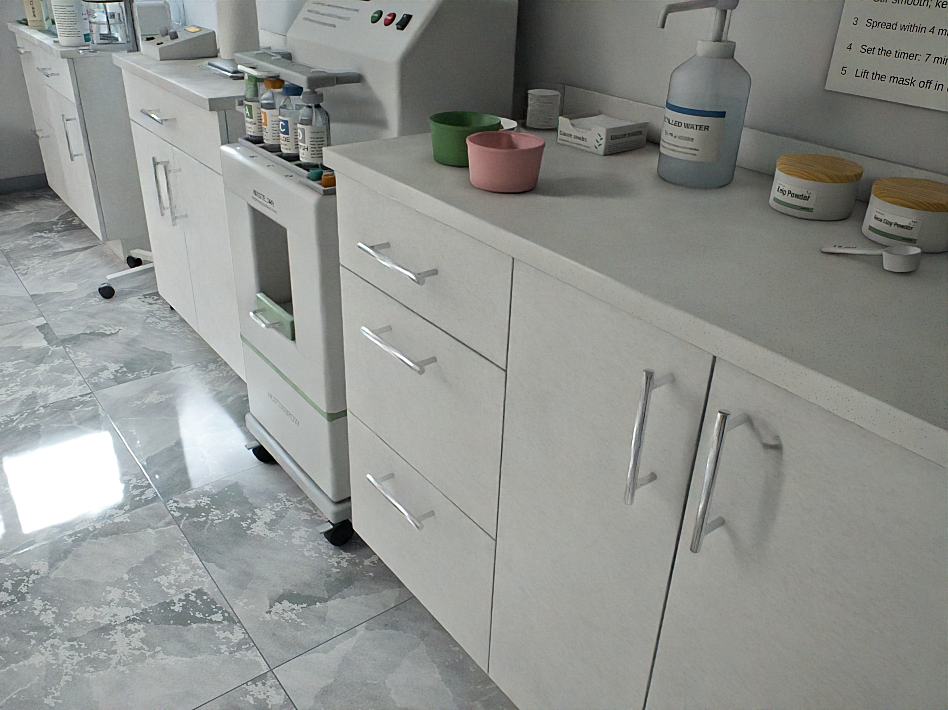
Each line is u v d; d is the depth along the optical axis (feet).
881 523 2.264
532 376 3.397
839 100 3.699
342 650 5.001
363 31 4.855
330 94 5.200
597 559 3.372
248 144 5.416
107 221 10.028
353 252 4.409
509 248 3.184
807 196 3.375
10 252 10.564
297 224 4.801
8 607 5.218
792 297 2.684
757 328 2.465
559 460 3.402
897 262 2.876
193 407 7.400
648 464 2.968
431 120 3.945
